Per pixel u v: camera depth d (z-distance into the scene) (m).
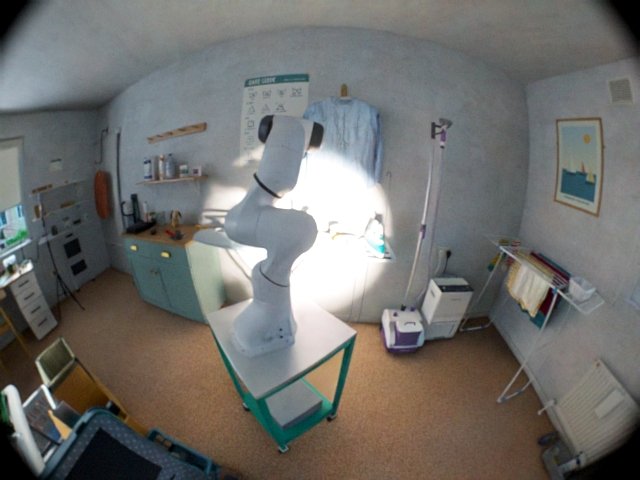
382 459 0.571
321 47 1.078
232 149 1.392
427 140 1.231
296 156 0.484
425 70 1.047
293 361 0.486
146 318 1.402
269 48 1.101
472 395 0.838
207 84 1.221
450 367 1.145
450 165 1.262
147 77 1.171
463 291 1.263
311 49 1.090
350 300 1.697
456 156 1.233
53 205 0.891
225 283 1.788
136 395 0.658
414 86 1.109
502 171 1.194
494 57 0.749
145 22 0.426
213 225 1.608
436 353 1.313
